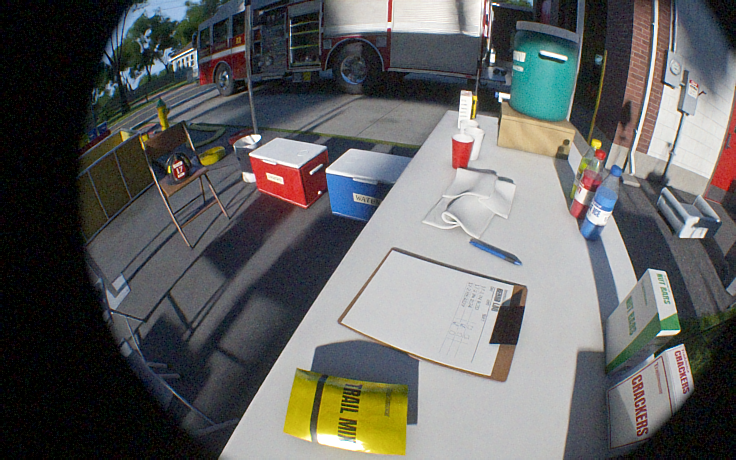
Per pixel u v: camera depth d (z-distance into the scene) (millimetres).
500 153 1093
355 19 4105
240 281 1247
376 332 419
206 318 963
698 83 1604
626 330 314
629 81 2163
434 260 587
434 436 255
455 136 941
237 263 1358
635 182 2427
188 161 1378
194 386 591
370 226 675
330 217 1836
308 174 1829
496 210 735
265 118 3802
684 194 2351
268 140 3009
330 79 6677
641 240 1645
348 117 3729
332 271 1426
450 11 3688
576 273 542
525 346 395
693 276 1180
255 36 4768
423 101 4614
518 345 399
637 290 334
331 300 475
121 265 965
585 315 436
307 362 350
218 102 5356
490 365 364
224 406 581
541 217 731
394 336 415
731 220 1752
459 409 298
